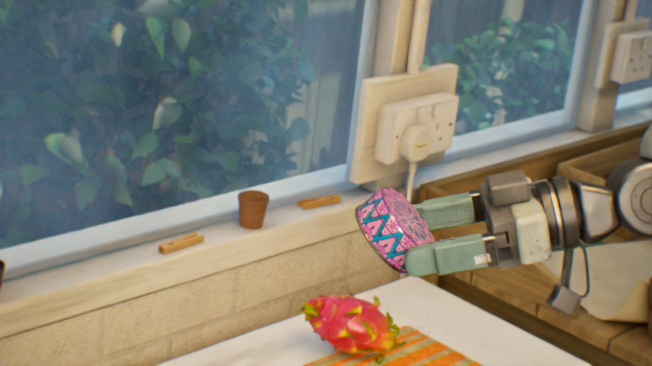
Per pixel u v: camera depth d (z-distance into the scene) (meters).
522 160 2.124
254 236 1.768
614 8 2.262
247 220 1.772
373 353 1.667
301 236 1.838
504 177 1.193
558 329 1.868
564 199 1.173
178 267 1.683
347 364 1.633
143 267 1.639
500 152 2.196
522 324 1.916
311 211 1.863
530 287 1.851
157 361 1.712
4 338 1.516
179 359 1.611
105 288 1.604
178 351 1.735
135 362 1.683
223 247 1.731
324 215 1.860
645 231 1.167
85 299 1.587
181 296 1.703
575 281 1.921
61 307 1.563
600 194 1.170
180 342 1.732
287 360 1.637
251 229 1.779
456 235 1.936
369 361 1.646
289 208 1.865
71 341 1.592
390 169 1.928
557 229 1.179
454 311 1.818
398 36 1.867
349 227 1.909
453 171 2.084
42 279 1.572
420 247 1.164
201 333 1.755
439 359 1.670
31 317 1.535
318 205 1.882
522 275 1.857
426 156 1.981
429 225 1.253
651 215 1.164
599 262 1.997
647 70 2.314
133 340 1.667
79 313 1.588
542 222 1.156
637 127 2.363
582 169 2.226
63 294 1.559
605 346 1.774
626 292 1.903
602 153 2.259
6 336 1.521
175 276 1.685
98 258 1.643
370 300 1.823
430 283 2.021
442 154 2.009
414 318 1.784
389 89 1.864
